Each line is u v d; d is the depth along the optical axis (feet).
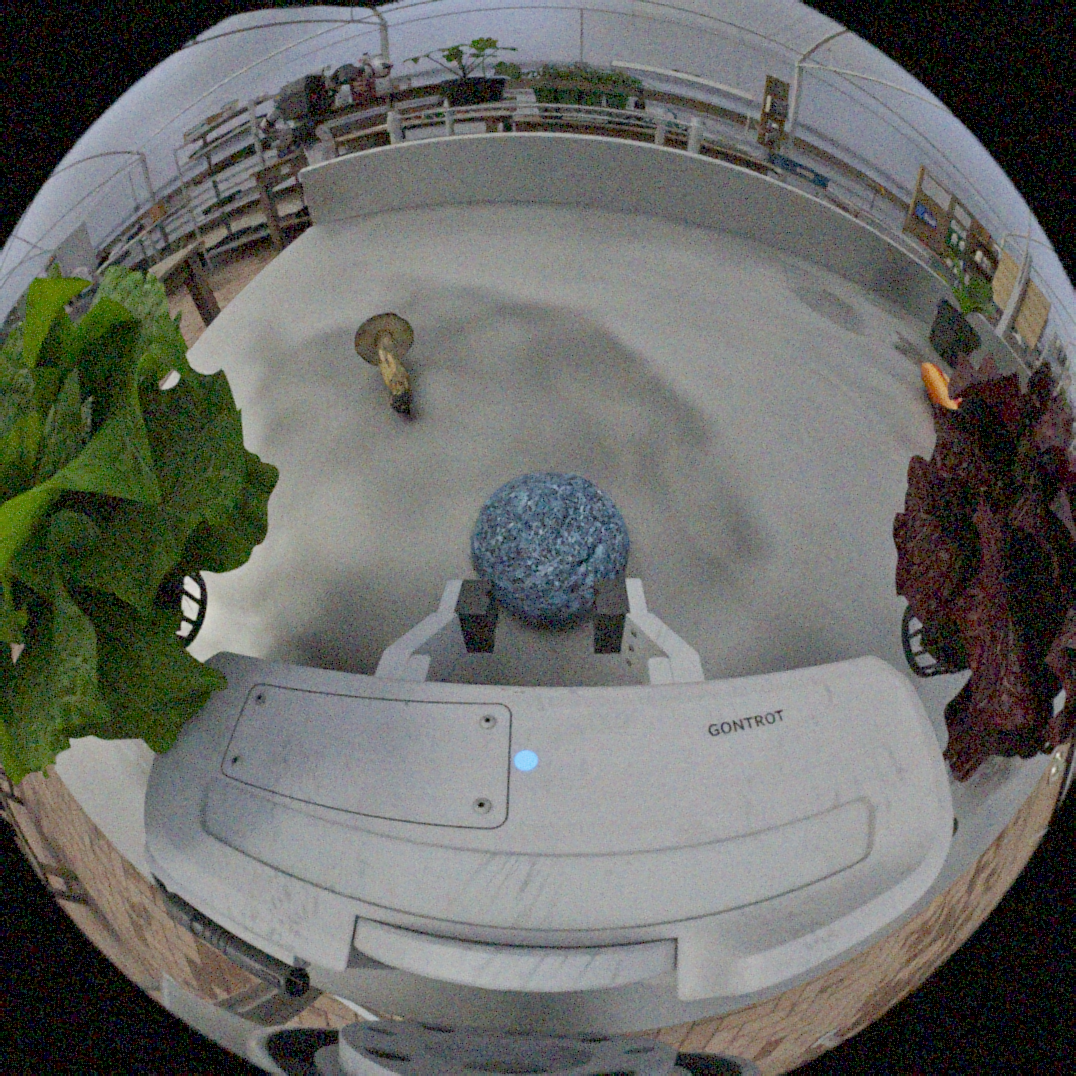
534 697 0.277
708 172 1.019
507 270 0.963
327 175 1.106
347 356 0.802
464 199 1.287
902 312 1.156
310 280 1.018
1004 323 1.481
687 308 0.891
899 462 0.685
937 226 4.046
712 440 0.685
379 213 1.307
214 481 0.252
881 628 0.514
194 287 2.686
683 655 0.324
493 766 0.233
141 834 0.314
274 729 0.247
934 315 1.097
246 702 0.263
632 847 0.181
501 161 1.120
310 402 0.738
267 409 0.738
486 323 0.838
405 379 0.685
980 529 0.175
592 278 0.944
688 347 0.810
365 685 0.287
